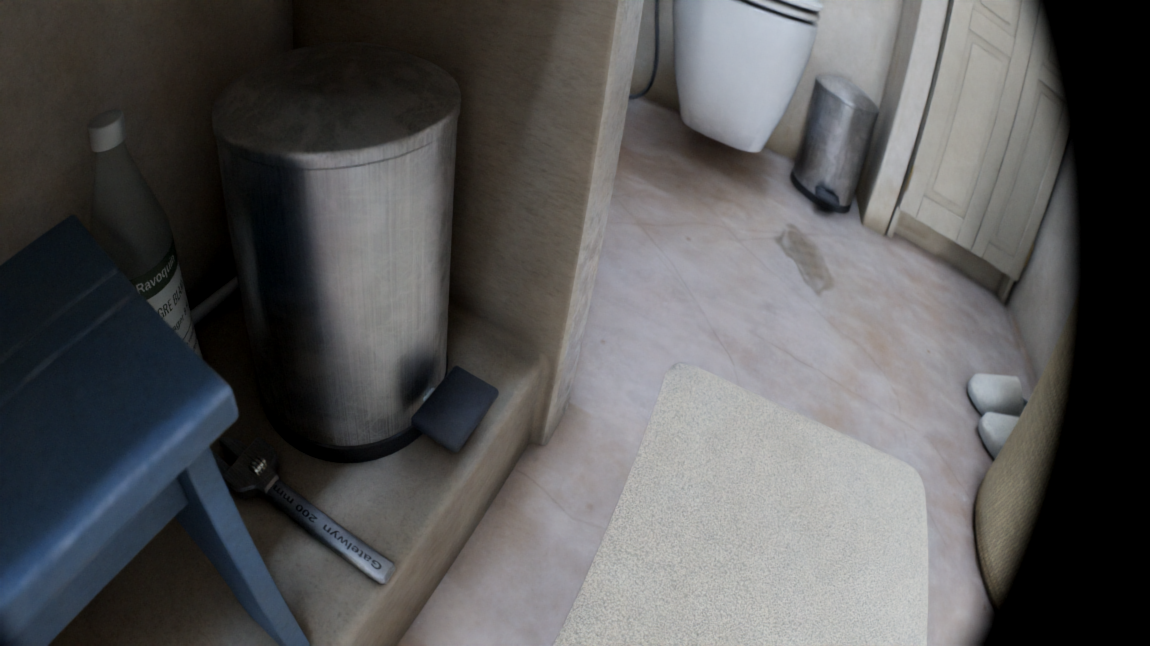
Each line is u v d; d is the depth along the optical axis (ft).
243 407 1.631
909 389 2.454
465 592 1.650
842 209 4.020
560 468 2.073
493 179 1.766
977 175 3.098
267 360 1.415
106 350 0.776
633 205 3.684
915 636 1.327
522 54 1.536
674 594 1.644
